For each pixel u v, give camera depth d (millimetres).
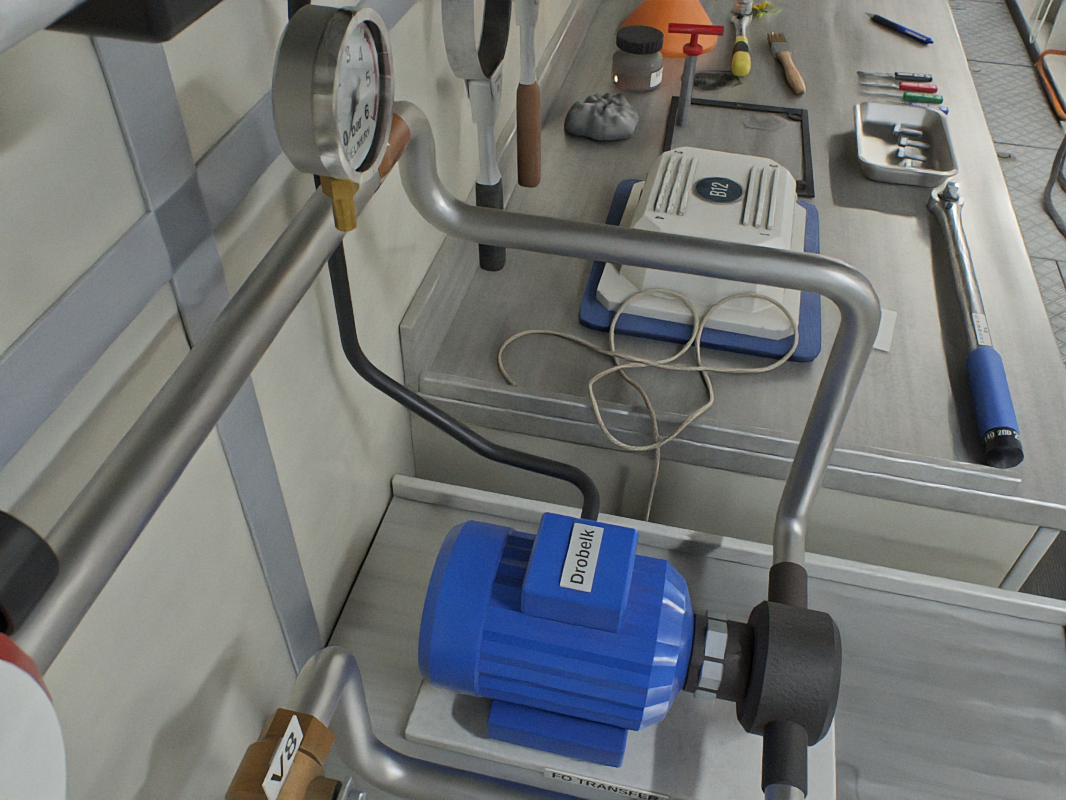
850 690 701
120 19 193
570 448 832
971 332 871
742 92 1303
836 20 1515
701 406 818
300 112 324
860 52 1418
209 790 553
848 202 1085
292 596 627
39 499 351
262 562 568
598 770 637
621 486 852
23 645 253
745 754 648
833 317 919
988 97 3340
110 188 361
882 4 1575
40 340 332
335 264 547
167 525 450
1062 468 771
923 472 748
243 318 357
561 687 577
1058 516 748
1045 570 1767
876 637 736
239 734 584
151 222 388
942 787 647
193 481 468
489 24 786
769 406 820
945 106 1283
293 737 393
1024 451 785
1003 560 804
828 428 612
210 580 506
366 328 692
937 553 817
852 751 665
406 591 760
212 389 332
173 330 425
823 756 648
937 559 822
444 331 874
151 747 473
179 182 404
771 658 569
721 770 639
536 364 856
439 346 865
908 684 706
